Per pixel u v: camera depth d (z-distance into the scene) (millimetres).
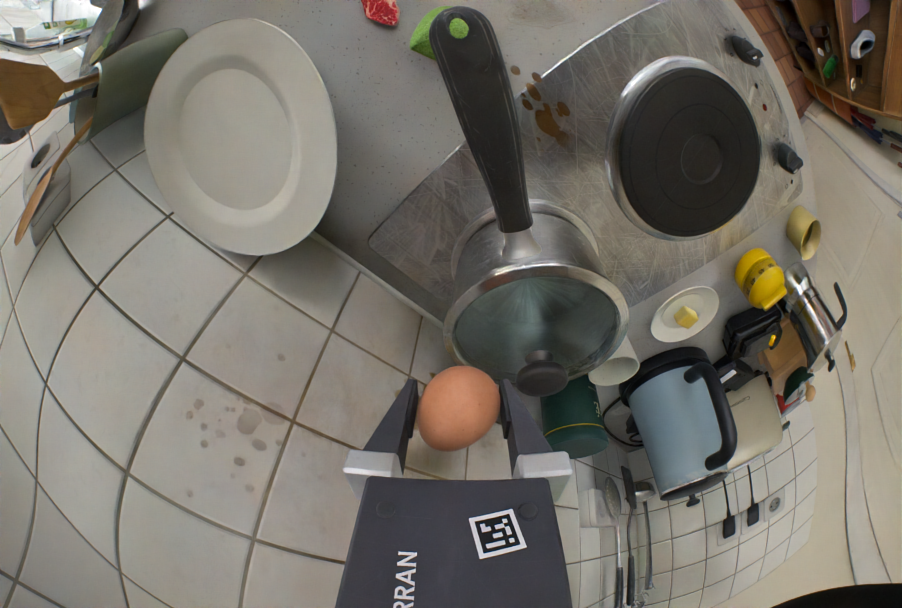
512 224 187
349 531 192
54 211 77
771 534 204
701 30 105
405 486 90
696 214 230
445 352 390
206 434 159
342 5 153
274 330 239
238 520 142
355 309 318
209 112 147
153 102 122
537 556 65
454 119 224
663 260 288
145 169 188
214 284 214
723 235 248
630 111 184
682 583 347
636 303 338
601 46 157
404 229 305
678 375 372
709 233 245
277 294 257
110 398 113
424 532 75
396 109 222
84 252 121
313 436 218
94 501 57
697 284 306
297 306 268
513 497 85
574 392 411
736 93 130
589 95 189
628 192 232
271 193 197
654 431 366
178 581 76
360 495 113
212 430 164
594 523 387
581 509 420
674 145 191
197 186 191
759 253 235
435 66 193
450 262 328
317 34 172
